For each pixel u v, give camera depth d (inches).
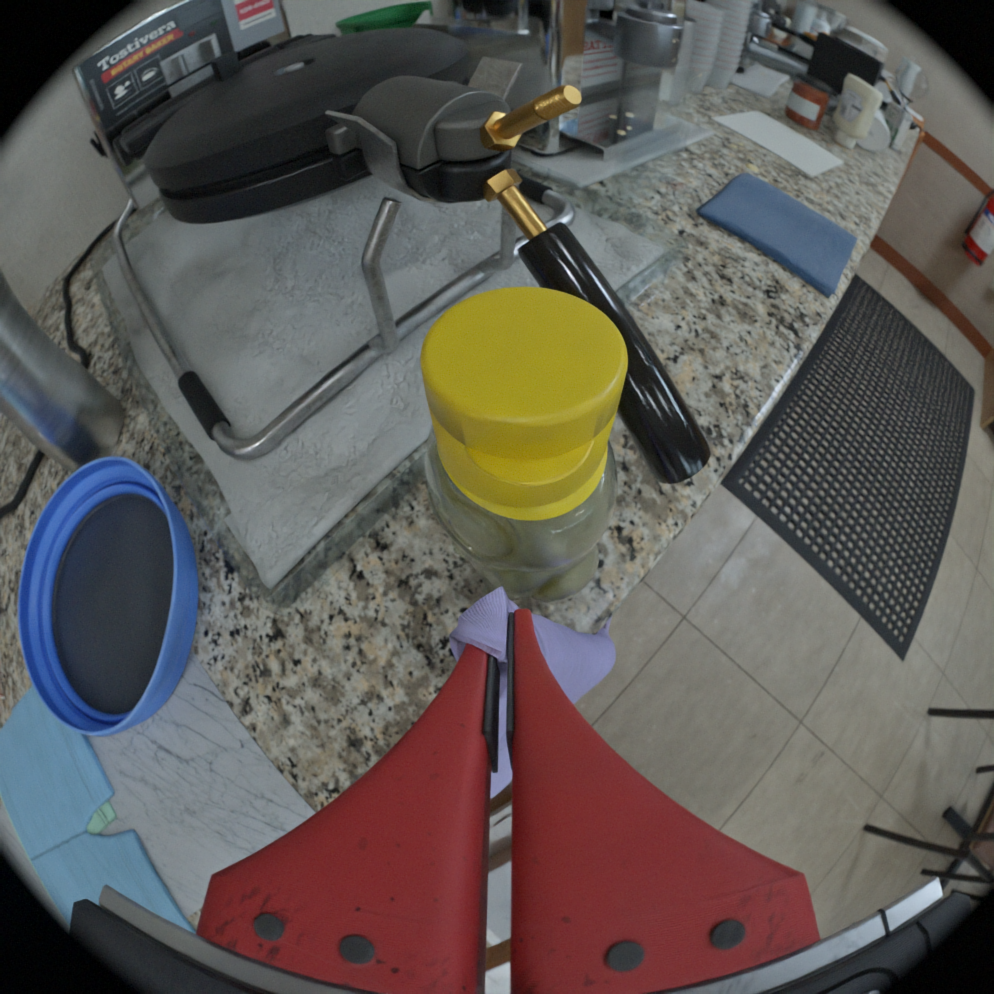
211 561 9.66
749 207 14.30
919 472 49.38
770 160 16.79
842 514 47.66
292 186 6.74
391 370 11.13
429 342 4.16
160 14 5.55
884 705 38.78
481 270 11.75
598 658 7.32
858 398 54.02
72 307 13.96
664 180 15.11
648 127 15.52
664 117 16.16
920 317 62.10
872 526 46.63
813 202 15.45
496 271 12.14
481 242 13.07
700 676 41.70
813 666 41.33
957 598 42.71
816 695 40.12
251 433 10.56
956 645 40.33
